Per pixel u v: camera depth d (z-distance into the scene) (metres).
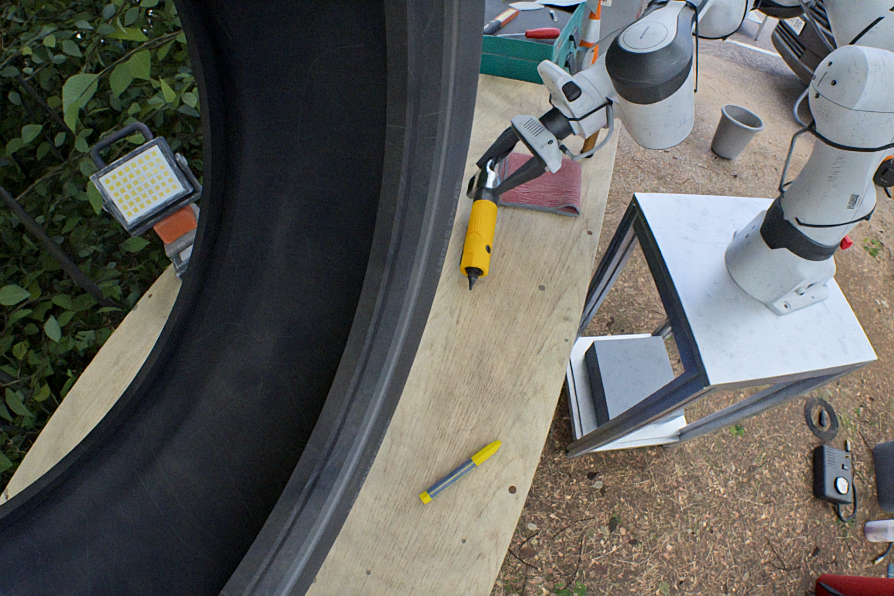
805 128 0.338
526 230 0.577
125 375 0.451
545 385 0.431
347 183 0.319
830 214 0.352
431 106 0.207
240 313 0.360
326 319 0.339
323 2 0.237
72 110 0.509
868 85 0.231
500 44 0.855
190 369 0.339
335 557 0.328
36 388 0.678
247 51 0.281
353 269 0.331
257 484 0.286
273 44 0.275
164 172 0.422
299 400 0.324
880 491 0.846
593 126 0.472
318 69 0.278
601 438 0.812
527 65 0.873
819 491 0.887
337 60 0.268
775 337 0.457
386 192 0.227
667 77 0.319
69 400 0.425
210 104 0.257
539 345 0.462
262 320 0.354
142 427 0.299
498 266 0.538
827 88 0.270
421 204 0.240
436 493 0.355
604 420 0.962
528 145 0.519
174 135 1.888
